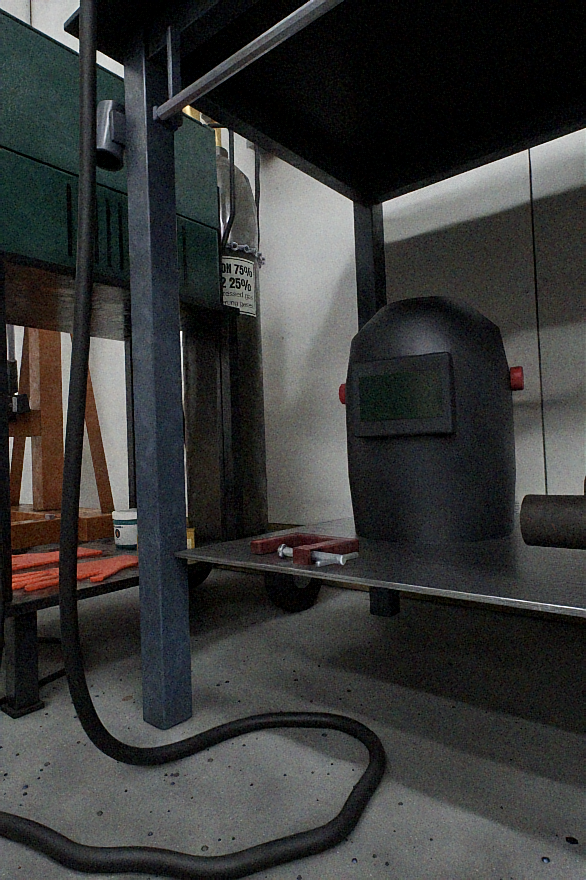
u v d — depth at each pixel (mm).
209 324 1152
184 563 678
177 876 414
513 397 1024
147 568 664
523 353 1012
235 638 961
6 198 761
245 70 758
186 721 667
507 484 686
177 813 496
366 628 988
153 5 643
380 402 665
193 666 841
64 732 651
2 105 763
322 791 520
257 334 1206
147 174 664
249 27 682
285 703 705
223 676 798
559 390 973
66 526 505
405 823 471
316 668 815
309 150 930
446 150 975
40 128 803
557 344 975
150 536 660
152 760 560
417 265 1149
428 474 652
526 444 1009
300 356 1351
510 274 1027
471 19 682
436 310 682
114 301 920
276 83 787
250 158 1459
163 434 663
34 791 537
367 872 418
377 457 685
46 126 810
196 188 1030
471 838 450
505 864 421
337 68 761
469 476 652
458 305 700
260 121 837
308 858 435
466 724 634
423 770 547
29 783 551
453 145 967
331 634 963
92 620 1102
